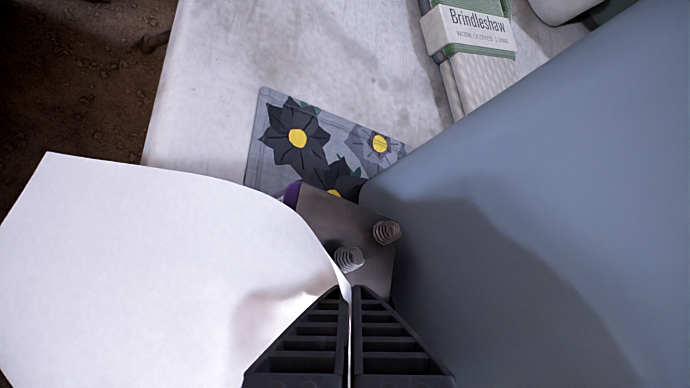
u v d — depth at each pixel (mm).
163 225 222
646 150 196
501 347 284
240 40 348
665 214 196
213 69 330
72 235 242
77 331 222
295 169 344
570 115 218
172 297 213
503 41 491
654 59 186
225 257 208
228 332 205
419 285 330
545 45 598
